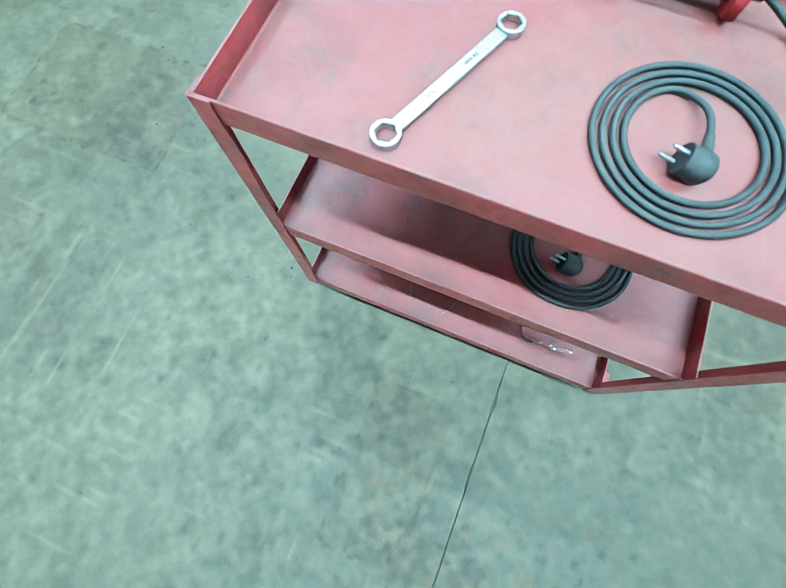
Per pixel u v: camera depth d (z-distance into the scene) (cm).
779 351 121.7
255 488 113.8
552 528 110.0
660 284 79.6
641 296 79.0
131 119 147.7
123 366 123.6
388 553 109.0
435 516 111.2
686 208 46.8
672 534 109.2
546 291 78.7
